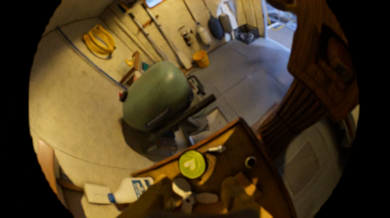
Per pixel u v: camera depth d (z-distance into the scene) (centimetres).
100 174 24.2
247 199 5.3
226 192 7.4
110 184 25.2
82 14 27.6
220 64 177.4
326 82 10.7
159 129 53.6
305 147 61.2
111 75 70.0
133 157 49.8
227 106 135.9
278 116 52.5
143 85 43.0
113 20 88.4
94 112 40.2
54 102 14.0
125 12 89.6
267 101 112.4
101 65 60.8
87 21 44.8
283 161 71.3
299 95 29.5
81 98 33.7
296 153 65.8
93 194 12.8
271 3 15.5
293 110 35.8
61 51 17.8
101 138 37.0
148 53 154.7
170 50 172.0
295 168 57.8
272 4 15.6
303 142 65.7
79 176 13.5
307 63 15.8
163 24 132.1
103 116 45.7
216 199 21.6
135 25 113.6
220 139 33.2
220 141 32.9
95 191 14.8
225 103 139.2
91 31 42.1
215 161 30.2
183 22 141.4
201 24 154.2
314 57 11.9
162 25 132.7
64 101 21.1
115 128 50.3
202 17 144.0
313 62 13.1
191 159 25.6
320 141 48.3
